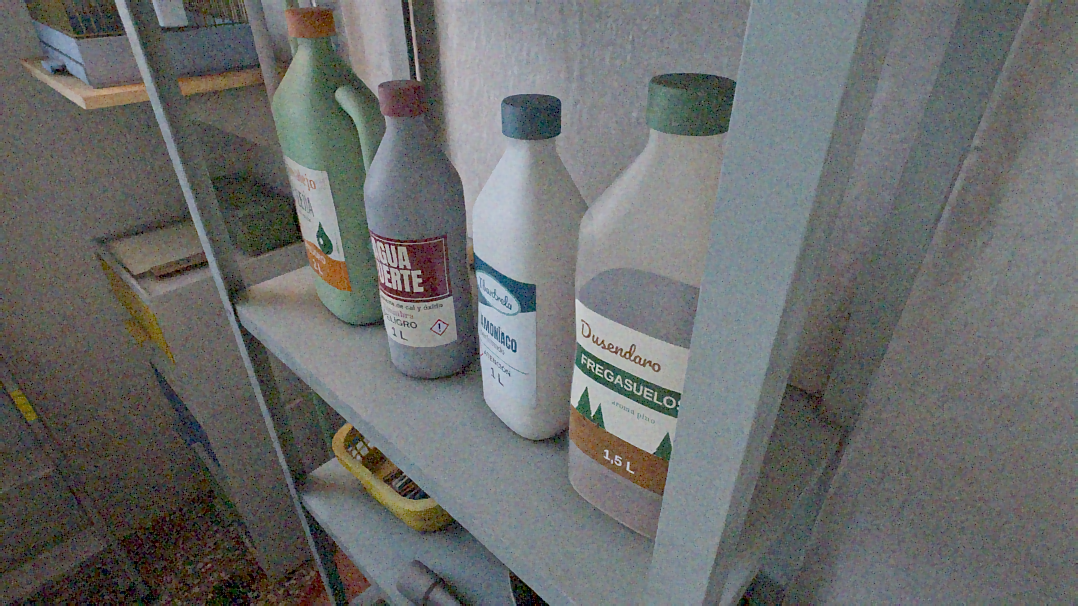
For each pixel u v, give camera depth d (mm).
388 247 451
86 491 1210
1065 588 434
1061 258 358
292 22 473
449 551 726
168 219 1214
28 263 1096
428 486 439
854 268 448
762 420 201
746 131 154
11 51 973
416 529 744
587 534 387
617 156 562
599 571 364
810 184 148
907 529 506
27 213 1067
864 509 528
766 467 437
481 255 404
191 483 1523
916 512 494
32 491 1246
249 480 1229
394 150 425
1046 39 323
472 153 714
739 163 159
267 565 1364
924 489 480
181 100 543
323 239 546
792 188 151
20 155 1030
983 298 395
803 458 445
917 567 514
